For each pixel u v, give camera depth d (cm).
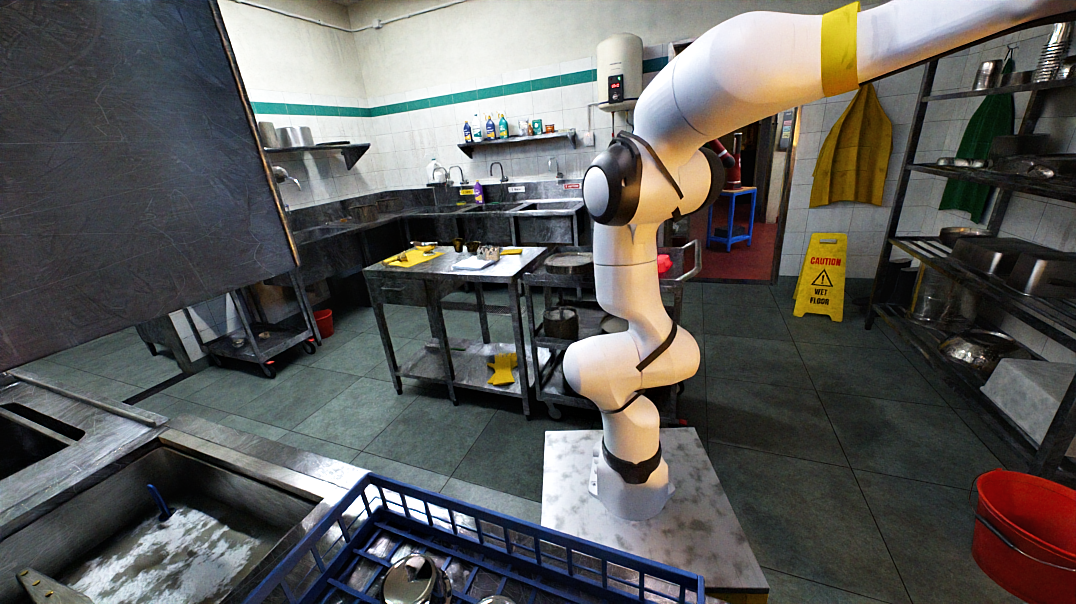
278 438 215.9
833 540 135.4
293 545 61.0
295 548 50.1
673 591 49.8
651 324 64.5
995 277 172.5
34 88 34.2
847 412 192.4
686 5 298.7
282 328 317.7
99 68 37.8
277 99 344.3
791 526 141.5
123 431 93.8
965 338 191.4
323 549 59.9
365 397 245.2
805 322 280.2
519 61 360.5
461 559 55.9
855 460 165.5
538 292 388.4
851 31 34.7
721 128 42.8
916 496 147.7
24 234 34.0
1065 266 146.5
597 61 309.2
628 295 63.2
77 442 91.5
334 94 398.6
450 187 435.4
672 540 72.4
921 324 224.2
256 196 52.0
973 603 114.7
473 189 424.8
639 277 62.5
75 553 78.9
